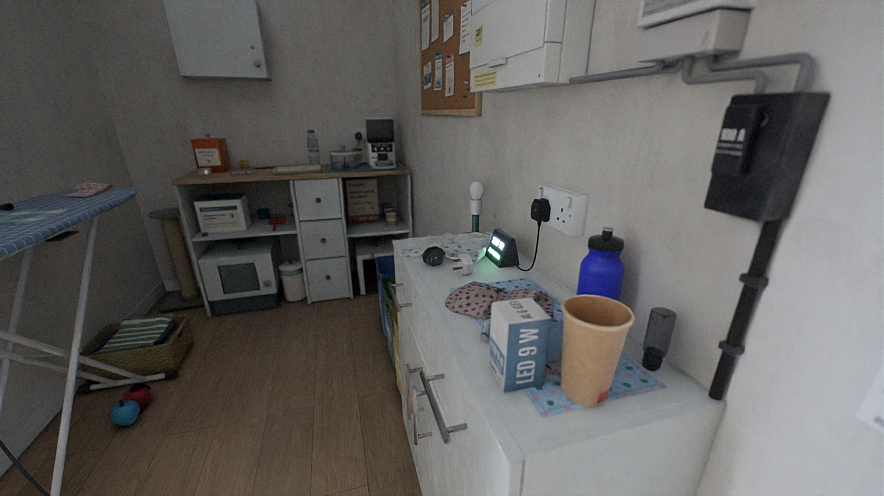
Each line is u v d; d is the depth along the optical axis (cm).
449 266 99.1
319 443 145.2
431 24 164.2
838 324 39.6
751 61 43.1
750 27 44.7
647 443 50.2
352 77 255.5
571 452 46.2
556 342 63.5
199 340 211.3
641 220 63.8
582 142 76.6
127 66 220.2
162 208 250.6
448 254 104.4
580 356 48.7
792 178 40.7
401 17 225.4
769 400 47.1
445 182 173.2
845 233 38.3
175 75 228.0
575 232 78.4
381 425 153.5
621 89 65.1
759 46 44.0
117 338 184.6
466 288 85.0
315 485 128.8
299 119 255.3
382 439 146.9
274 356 197.3
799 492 44.9
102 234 204.9
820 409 42.0
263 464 136.6
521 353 52.1
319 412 160.3
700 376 56.1
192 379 180.3
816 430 42.6
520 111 99.6
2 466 133.0
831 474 41.6
